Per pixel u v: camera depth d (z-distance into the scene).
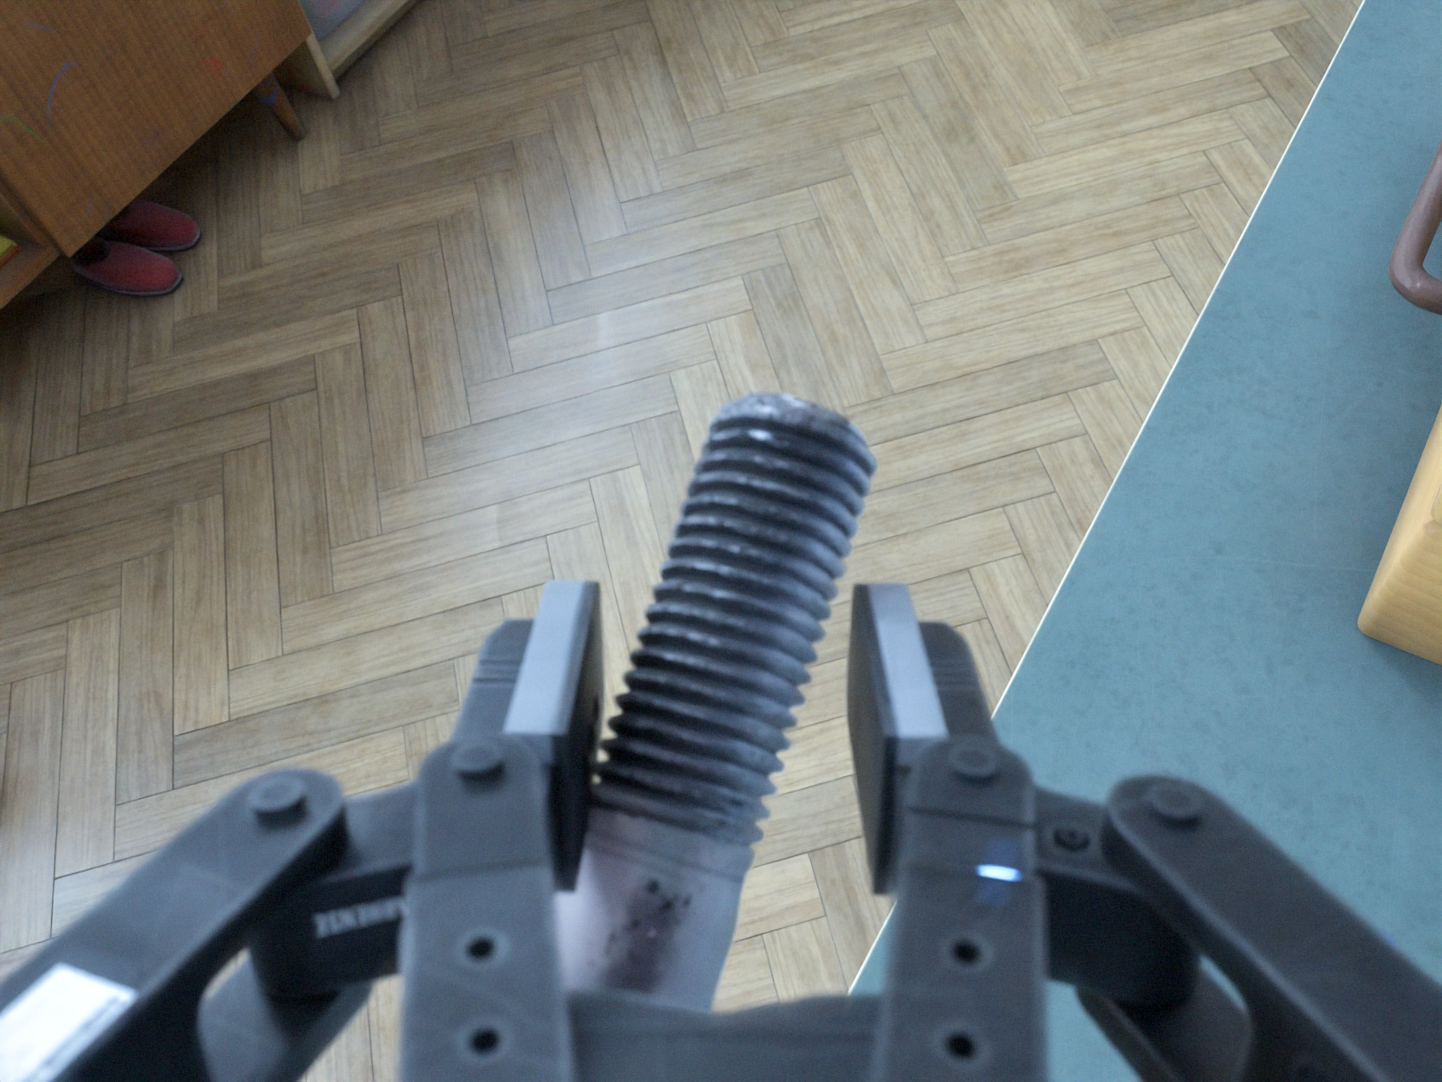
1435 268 0.433
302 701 1.275
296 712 1.269
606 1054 0.093
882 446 1.356
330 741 1.247
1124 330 1.400
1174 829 0.115
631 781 0.149
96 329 1.601
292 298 1.588
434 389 1.477
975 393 1.378
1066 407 1.354
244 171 1.733
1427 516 0.320
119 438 1.497
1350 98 0.481
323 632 1.316
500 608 1.305
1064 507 1.288
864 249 1.514
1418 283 0.389
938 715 0.133
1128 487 0.401
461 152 1.699
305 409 1.485
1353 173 0.461
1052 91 1.621
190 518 1.419
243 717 1.275
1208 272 1.430
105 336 1.593
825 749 1.179
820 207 1.561
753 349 1.451
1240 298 0.436
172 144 1.509
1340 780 0.343
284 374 1.520
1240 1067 0.105
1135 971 0.119
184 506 1.429
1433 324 0.420
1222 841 0.113
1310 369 0.417
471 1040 0.087
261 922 0.108
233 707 1.281
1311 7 1.647
